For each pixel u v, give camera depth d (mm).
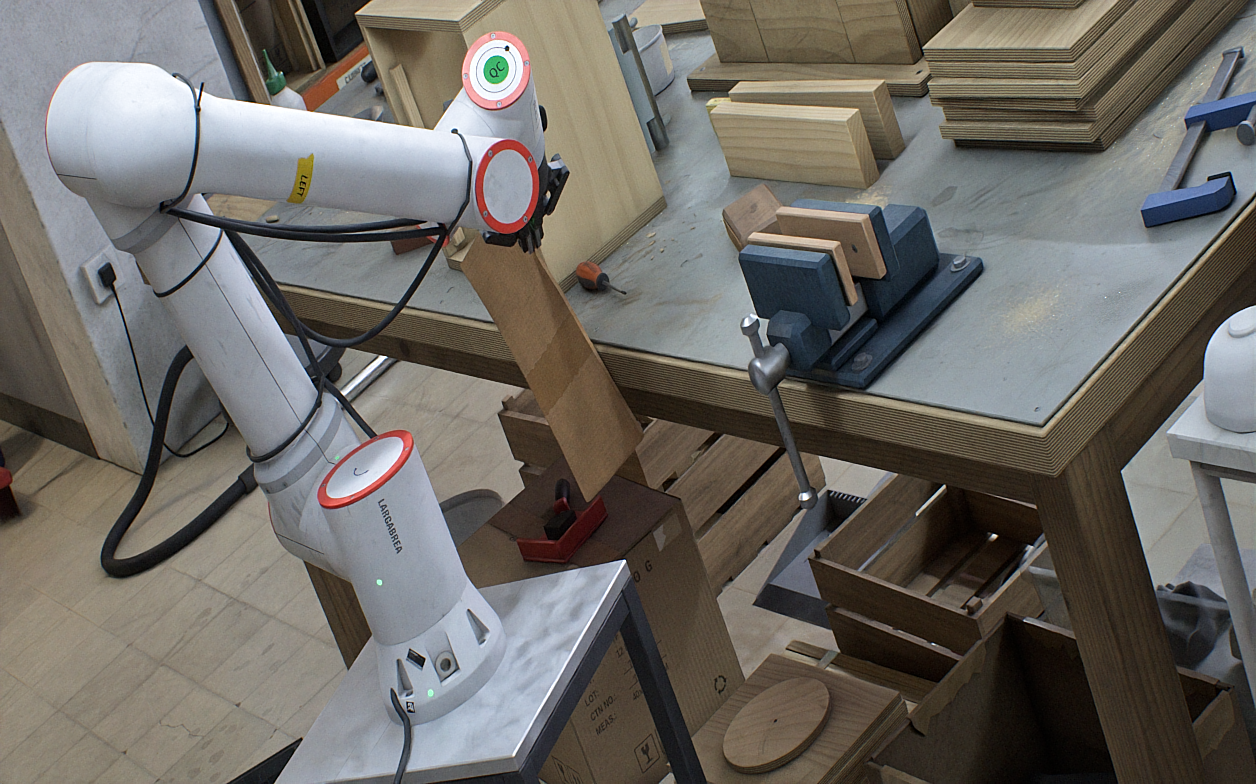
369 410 5765
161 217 2554
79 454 6541
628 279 3133
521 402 4567
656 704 2733
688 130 3457
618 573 2682
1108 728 2580
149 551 5649
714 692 3949
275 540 5431
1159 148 2688
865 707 3487
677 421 3092
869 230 2563
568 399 3134
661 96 3626
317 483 2670
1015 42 2798
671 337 2927
